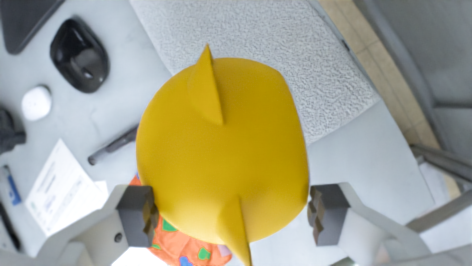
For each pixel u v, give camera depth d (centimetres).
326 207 8.6
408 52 70.3
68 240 6.7
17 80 33.9
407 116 80.5
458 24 41.9
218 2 25.9
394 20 67.2
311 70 24.2
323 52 24.0
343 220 8.7
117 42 29.3
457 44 45.8
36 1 30.9
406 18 60.4
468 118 52.1
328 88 24.0
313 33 24.1
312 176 25.4
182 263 27.3
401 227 7.2
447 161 54.6
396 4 60.9
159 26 27.3
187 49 26.7
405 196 23.4
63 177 32.3
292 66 24.6
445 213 38.3
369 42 81.9
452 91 57.6
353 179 24.5
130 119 29.4
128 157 29.8
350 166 24.5
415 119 79.9
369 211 8.2
